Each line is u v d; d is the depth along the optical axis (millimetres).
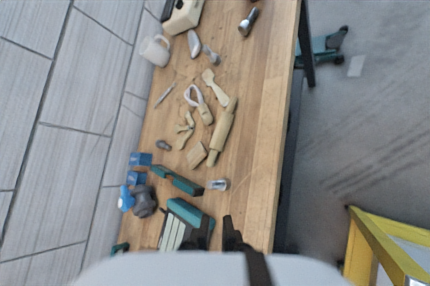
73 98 514
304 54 827
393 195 802
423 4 864
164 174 466
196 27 577
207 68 497
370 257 666
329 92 1058
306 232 993
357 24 1033
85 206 559
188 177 458
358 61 993
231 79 428
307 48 785
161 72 675
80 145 536
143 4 682
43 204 475
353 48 1022
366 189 865
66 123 505
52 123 479
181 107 542
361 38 1006
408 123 816
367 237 438
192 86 486
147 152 623
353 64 1006
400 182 796
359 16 1034
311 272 54
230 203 360
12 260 436
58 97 486
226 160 389
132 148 678
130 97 657
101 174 592
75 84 516
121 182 651
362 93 952
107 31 577
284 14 366
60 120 493
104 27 573
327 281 51
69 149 515
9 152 419
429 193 736
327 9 1164
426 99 795
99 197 592
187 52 582
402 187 789
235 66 428
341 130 981
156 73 701
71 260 538
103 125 586
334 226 917
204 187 415
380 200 826
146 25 691
